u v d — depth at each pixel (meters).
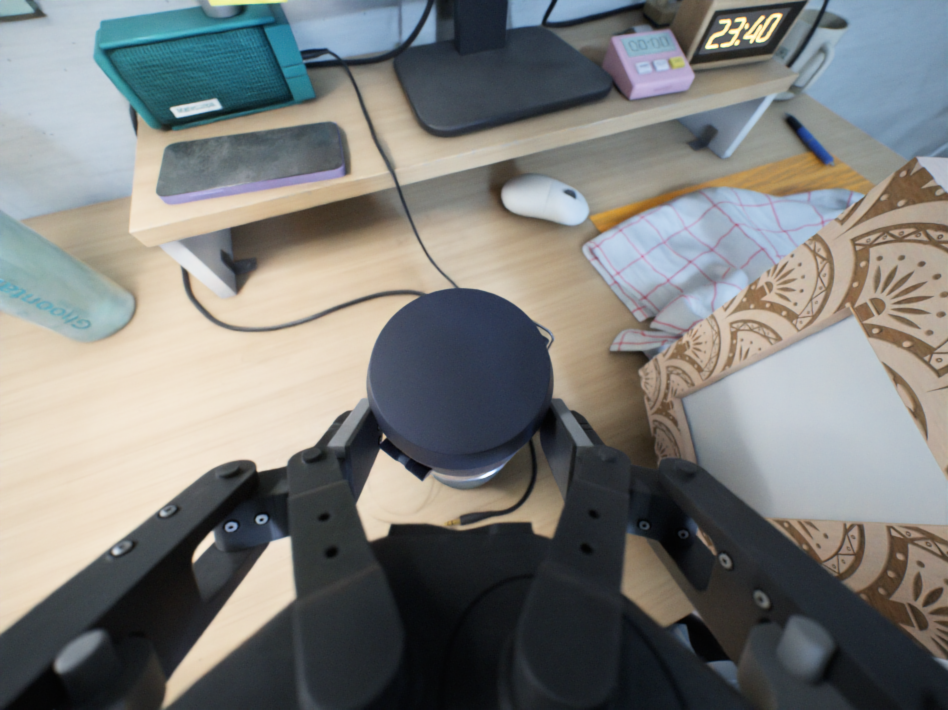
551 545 0.057
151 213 0.268
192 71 0.284
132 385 0.311
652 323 0.335
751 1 0.331
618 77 0.356
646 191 0.445
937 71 0.886
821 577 0.057
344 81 0.362
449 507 0.270
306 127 0.308
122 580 0.055
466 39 0.355
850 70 0.754
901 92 0.907
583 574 0.052
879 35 0.696
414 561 0.060
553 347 0.337
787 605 0.055
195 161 0.284
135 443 0.288
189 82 0.288
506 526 0.070
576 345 0.339
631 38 0.350
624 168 0.466
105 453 0.284
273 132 0.304
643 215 0.403
